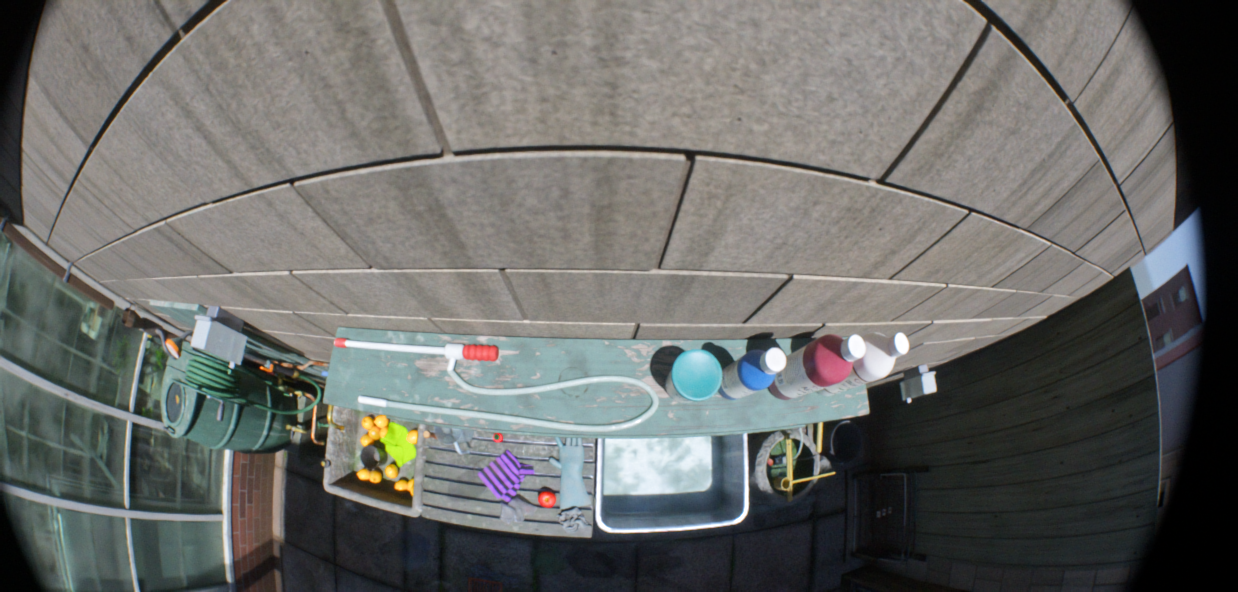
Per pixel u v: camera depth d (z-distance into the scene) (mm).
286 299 569
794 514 1744
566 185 297
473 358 651
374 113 212
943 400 1269
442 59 180
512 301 541
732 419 613
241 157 220
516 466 1188
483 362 670
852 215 303
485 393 645
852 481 1755
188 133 169
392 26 154
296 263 431
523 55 182
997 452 792
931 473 1233
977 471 892
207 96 146
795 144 231
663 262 421
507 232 365
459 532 1769
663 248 401
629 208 324
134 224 265
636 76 196
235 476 1422
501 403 637
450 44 170
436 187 296
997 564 510
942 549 931
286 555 1550
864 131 202
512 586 1630
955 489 1008
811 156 239
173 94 124
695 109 216
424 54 174
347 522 1736
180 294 581
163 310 690
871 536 1587
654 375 654
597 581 1648
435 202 316
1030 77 80
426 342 687
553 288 494
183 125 158
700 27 158
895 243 337
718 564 1655
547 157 266
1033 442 576
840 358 439
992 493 740
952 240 308
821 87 179
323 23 135
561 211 331
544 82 202
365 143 238
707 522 1133
